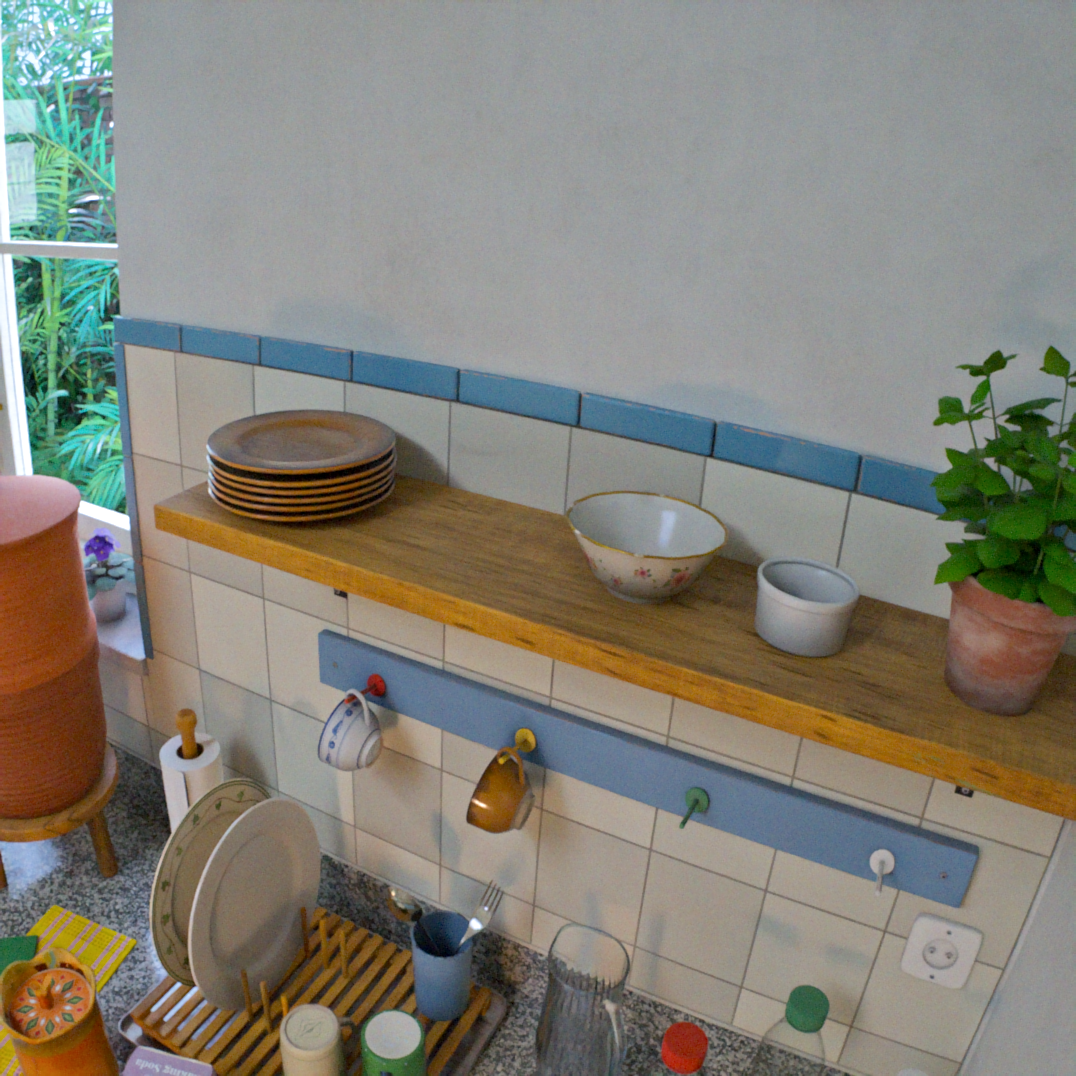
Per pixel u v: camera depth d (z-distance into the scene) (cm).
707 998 113.2
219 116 102.6
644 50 79.0
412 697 115.9
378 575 83.5
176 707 143.4
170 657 139.7
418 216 95.6
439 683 113.0
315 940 126.8
